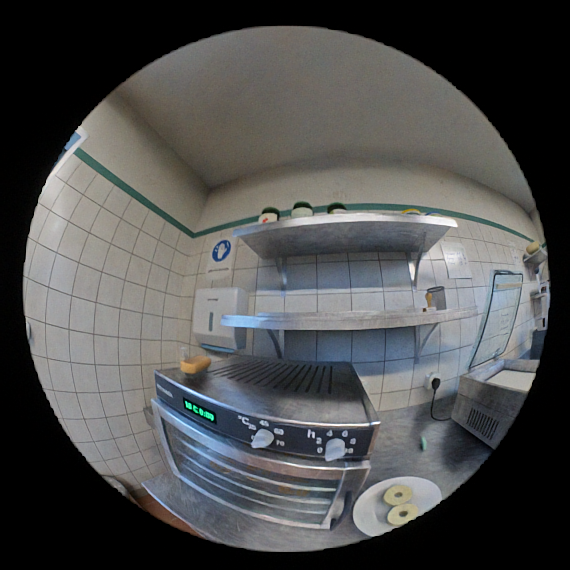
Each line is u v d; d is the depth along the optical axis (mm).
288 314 723
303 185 895
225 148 813
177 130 552
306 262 764
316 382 297
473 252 488
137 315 630
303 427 142
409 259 618
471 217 510
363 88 314
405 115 385
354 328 382
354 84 304
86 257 324
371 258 680
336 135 706
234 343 657
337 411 167
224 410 171
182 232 962
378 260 668
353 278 684
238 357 525
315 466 111
